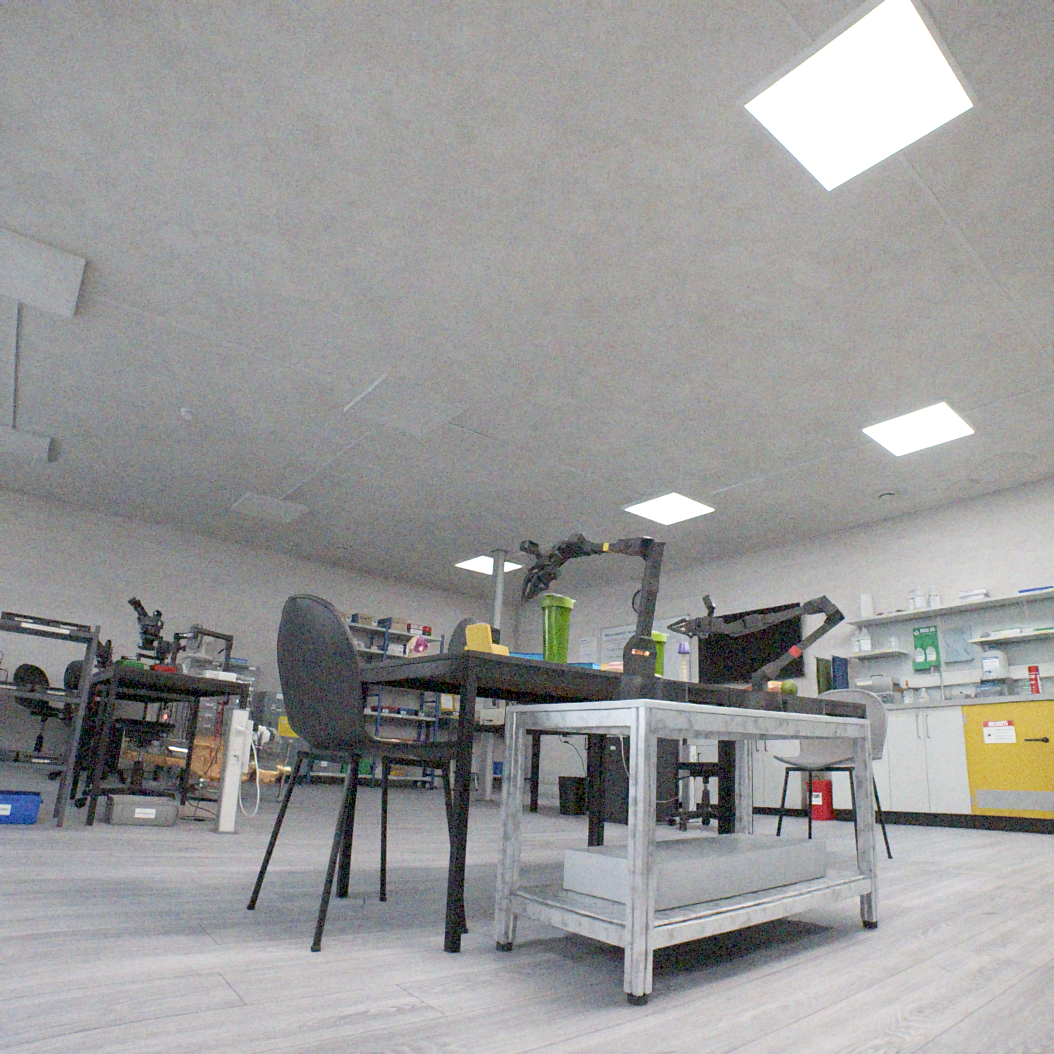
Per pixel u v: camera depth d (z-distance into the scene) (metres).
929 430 4.266
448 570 8.380
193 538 7.352
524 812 5.534
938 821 4.472
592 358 3.816
